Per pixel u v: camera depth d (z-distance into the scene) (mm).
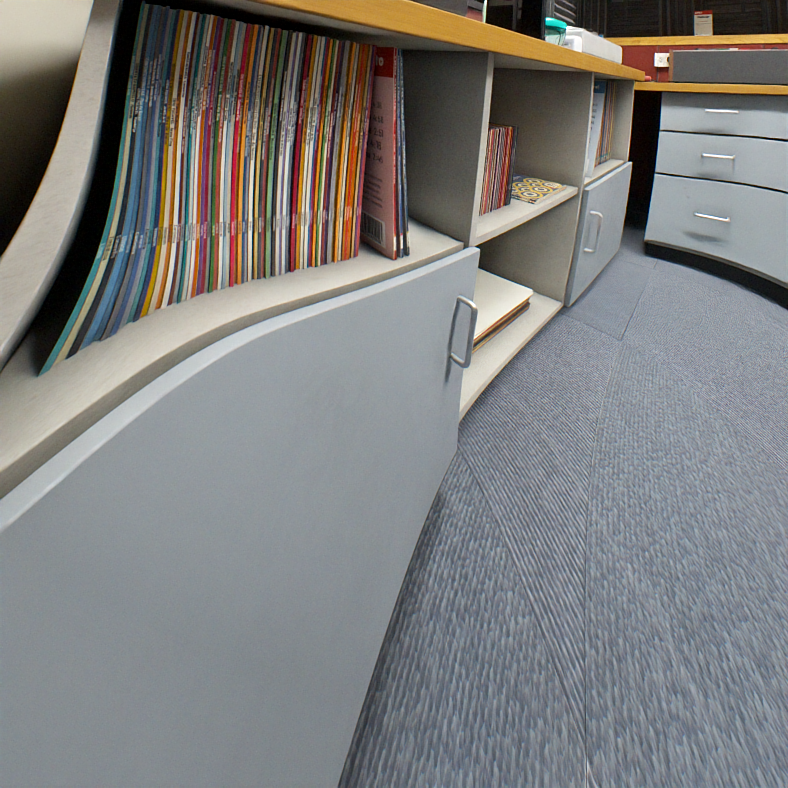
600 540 464
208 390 237
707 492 530
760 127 1026
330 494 313
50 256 195
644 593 448
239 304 294
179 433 228
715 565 482
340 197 443
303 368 292
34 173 426
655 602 447
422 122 654
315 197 414
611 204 1061
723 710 422
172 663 243
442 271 456
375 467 352
